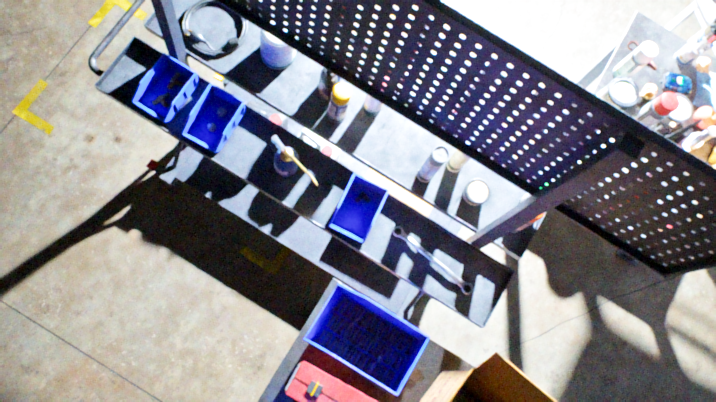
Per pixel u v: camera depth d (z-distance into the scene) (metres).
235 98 2.176
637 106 2.446
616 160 1.314
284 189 2.211
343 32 1.601
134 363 2.889
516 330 3.152
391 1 1.380
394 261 2.202
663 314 3.270
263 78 2.297
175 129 2.211
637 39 2.516
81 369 2.855
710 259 1.583
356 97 2.326
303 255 2.896
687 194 1.405
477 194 2.236
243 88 2.264
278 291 3.047
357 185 2.244
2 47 3.152
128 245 3.007
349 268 2.910
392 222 2.234
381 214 2.235
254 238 3.091
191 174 2.917
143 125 3.151
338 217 2.209
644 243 1.703
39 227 2.974
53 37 3.197
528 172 1.710
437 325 3.107
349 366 1.934
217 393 2.905
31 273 2.922
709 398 3.198
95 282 2.949
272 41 2.156
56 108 3.115
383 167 2.277
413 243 2.206
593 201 1.656
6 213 2.970
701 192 1.371
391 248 2.211
